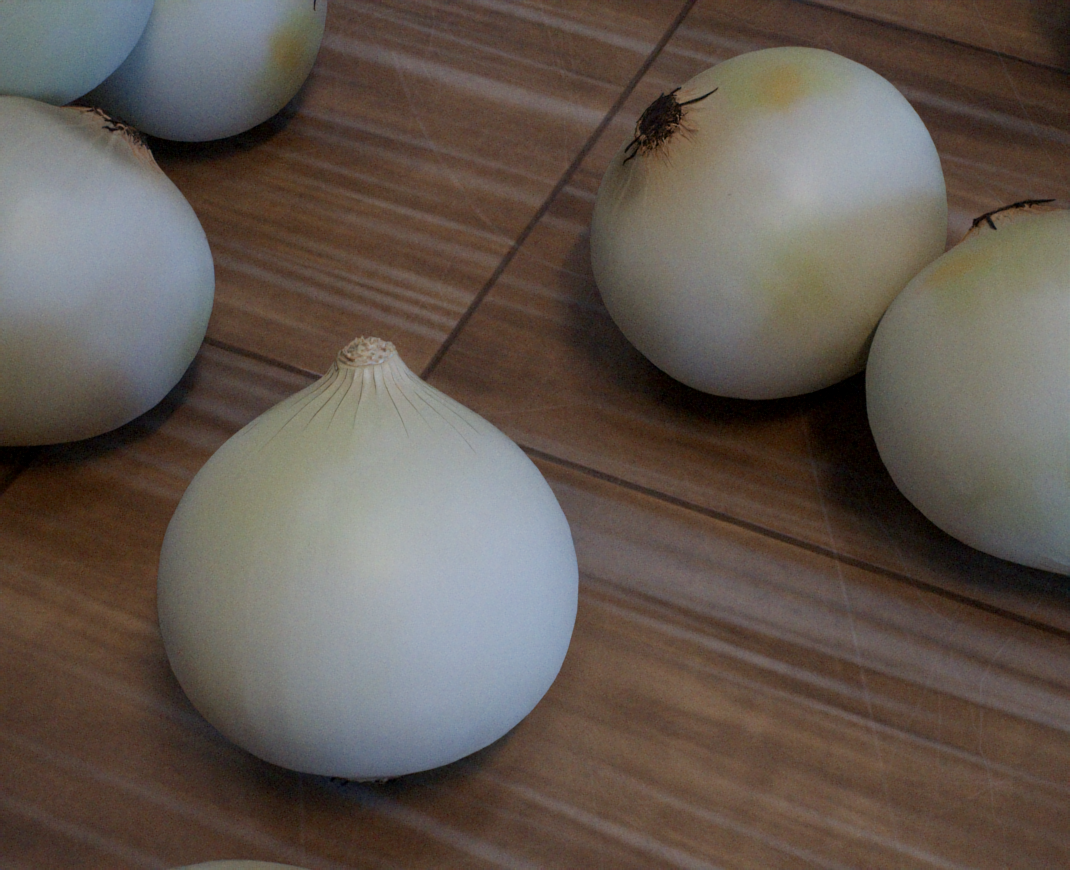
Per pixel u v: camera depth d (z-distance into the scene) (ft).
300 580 1.265
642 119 1.582
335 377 1.354
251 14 1.734
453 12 2.007
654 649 1.513
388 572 1.264
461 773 1.443
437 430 1.326
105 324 1.491
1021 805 1.427
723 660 1.507
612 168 1.615
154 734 1.464
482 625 1.286
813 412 1.667
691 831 1.414
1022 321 1.395
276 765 1.447
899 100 1.565
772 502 1.605
